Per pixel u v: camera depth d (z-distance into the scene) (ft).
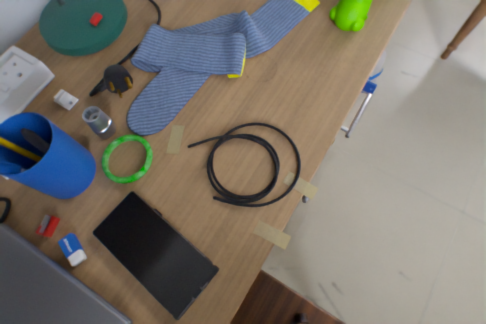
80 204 1.373
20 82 1.481
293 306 2.066
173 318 1.186
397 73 4.392
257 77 1.557
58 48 1.637
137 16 1.757
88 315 1.140
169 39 1.640
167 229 1.280
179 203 1.348
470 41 4.513
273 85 1.535
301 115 1.466
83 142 1.485
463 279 3.395
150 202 1.357
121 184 1.396
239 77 1.564
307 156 1.390
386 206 3.731
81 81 1.616
